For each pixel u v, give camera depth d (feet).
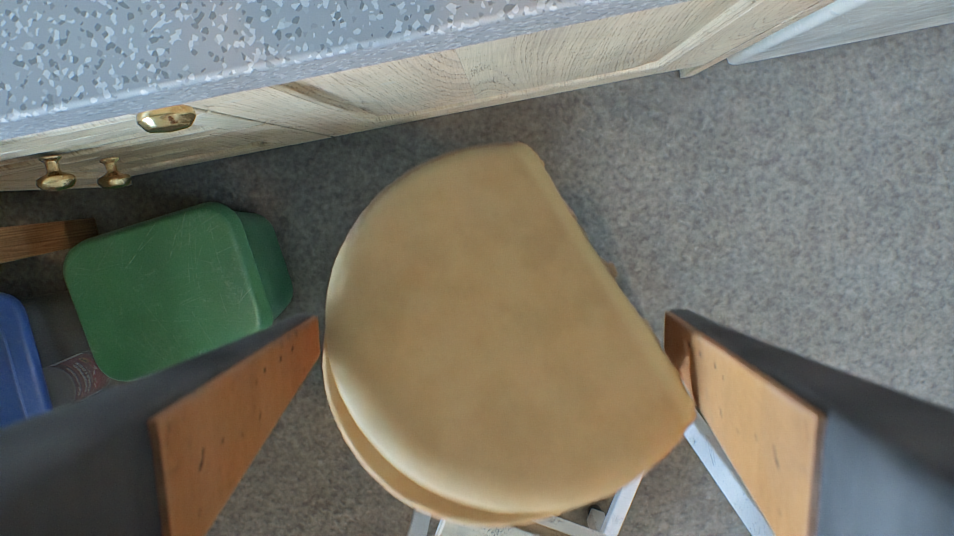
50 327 4.103
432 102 2.756
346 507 4.170
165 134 2.319
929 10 2.758
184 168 3.924
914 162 3.714
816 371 0.291
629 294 3.896
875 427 0.221
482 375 0.396
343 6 0.867
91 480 0.218
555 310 0.409
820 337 3.875
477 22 0.864
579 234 0.428
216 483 0.304
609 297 0.411
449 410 0.390
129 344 3.325
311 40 0.875
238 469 0.329
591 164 3.804
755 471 0.302
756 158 3.754
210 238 3.229
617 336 0.402
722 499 4.041
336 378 0.403
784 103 3.705
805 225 3.791
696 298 3.880
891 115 3.686
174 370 0.317
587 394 0.391
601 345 0.401
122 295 3.292
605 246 3.864
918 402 0.244
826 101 3.693
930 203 3.740
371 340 0.404
